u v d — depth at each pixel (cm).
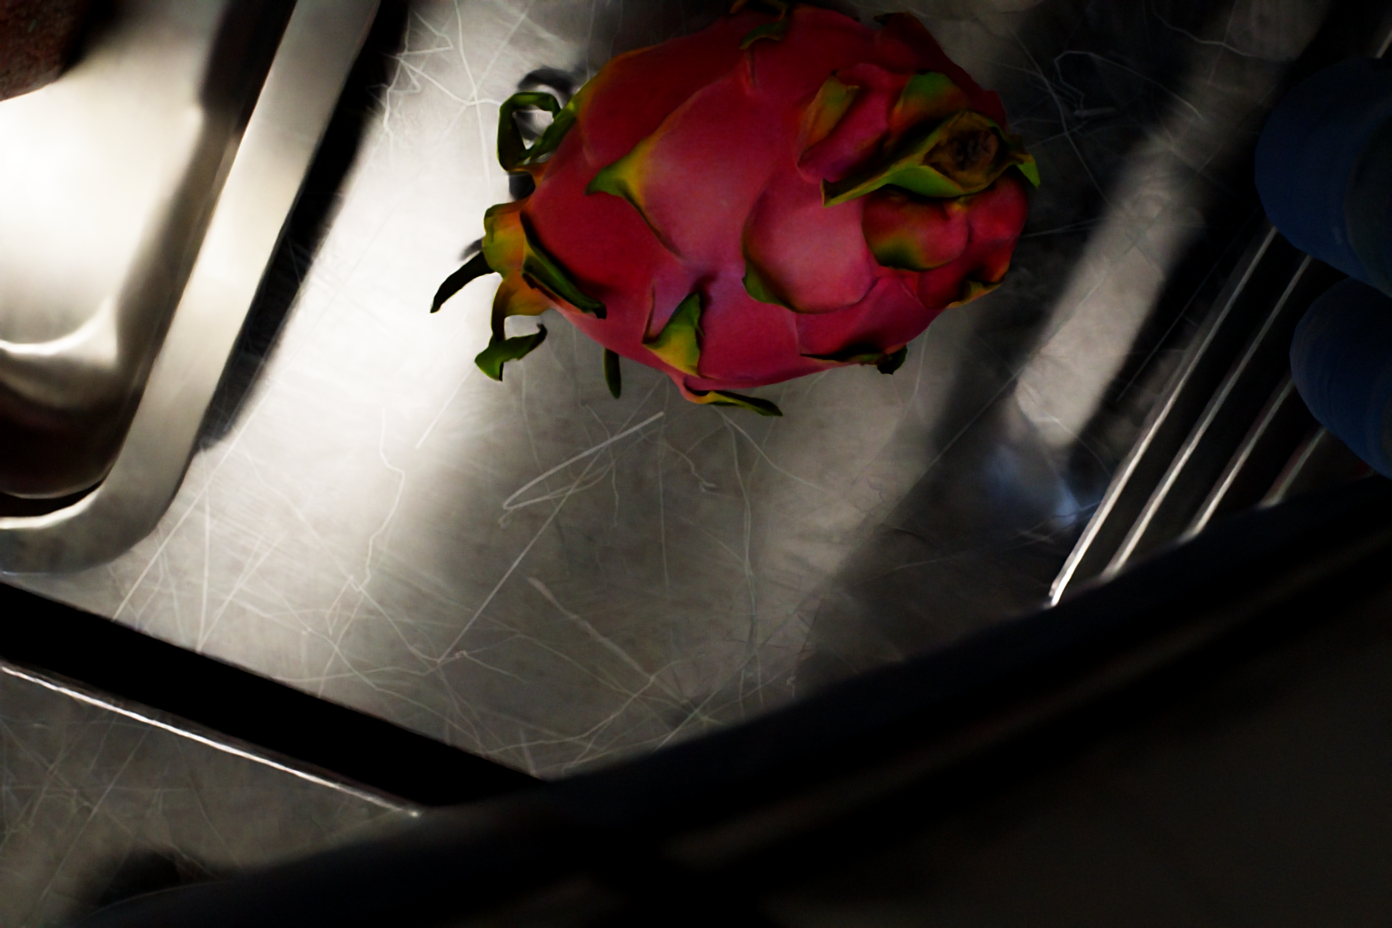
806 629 35.6
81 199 30.6
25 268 31.1
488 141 30.6
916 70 21.2
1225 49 30.1
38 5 25.9
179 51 29.4
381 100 30.2
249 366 32.6
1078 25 29.9
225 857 38.1
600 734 36.7
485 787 39.6
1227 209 31.5
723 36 24.7
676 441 33.5
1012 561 35.0
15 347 31.8
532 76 30.1
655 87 24.6
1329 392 9.8
